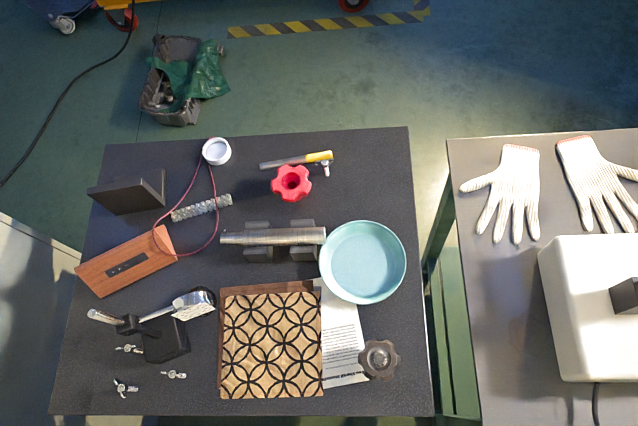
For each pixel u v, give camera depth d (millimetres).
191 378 749
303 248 764
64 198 1937
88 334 798
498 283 812
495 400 740
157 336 720
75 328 805
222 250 832
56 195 1948
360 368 725
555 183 873
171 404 736
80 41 2296
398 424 1457
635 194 847
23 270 968
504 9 2070
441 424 1326
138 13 2328
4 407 902
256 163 896
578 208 849
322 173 871
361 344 739
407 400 700
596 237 726
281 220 842
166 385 749
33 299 993
